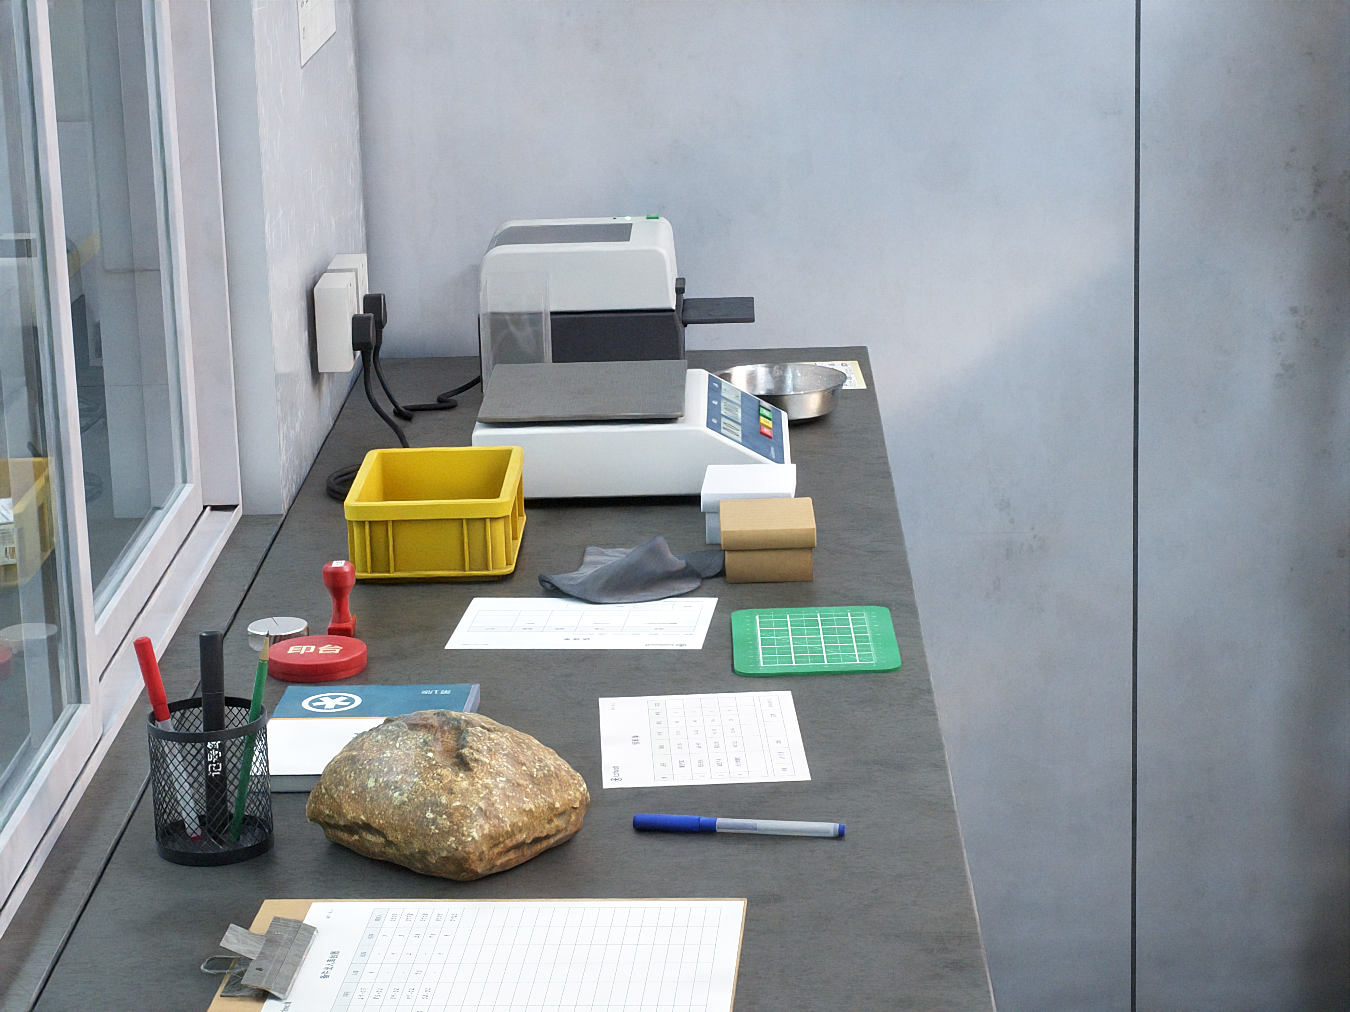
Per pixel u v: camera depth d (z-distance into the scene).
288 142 3.243
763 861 2.210
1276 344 3.900
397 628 2.769
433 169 3.864
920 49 3.821
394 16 3.821
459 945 2.073
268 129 3.109
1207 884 4.069
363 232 3.860
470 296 3.901
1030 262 3.880
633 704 2.548
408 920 2.117
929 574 3.976
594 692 2.582
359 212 3.825
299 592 2.886
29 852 2.220
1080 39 3.815
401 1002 1.988
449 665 2.663
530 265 3.578
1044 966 4.099
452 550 2.892
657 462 3.124
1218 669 4.000
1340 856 4.057
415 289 3.900
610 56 3.828
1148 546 3.963
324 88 3.533
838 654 2.650
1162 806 4.044
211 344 3.091
